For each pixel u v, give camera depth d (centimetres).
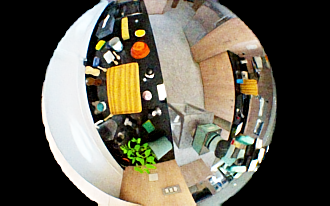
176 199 19.9
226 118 94.0
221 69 84.7
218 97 109.0
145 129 56.0
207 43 78.7
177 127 161.0
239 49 38.6
